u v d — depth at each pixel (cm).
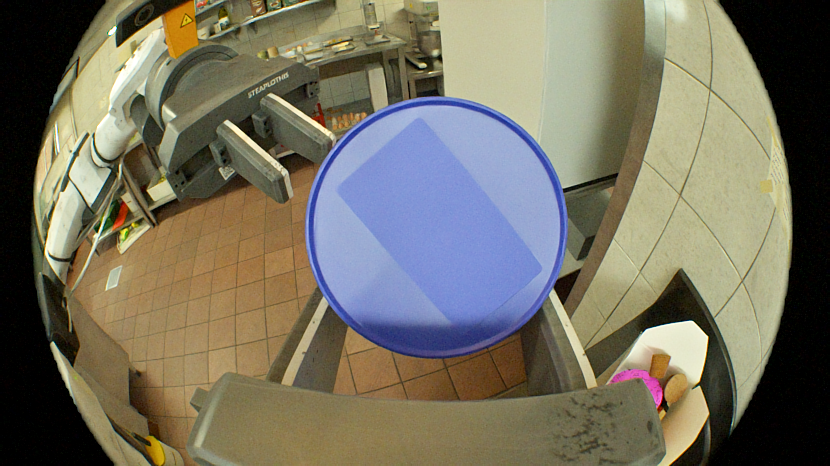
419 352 9.2
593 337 73.9
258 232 208.3
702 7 13.6
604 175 84.2
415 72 238.0
